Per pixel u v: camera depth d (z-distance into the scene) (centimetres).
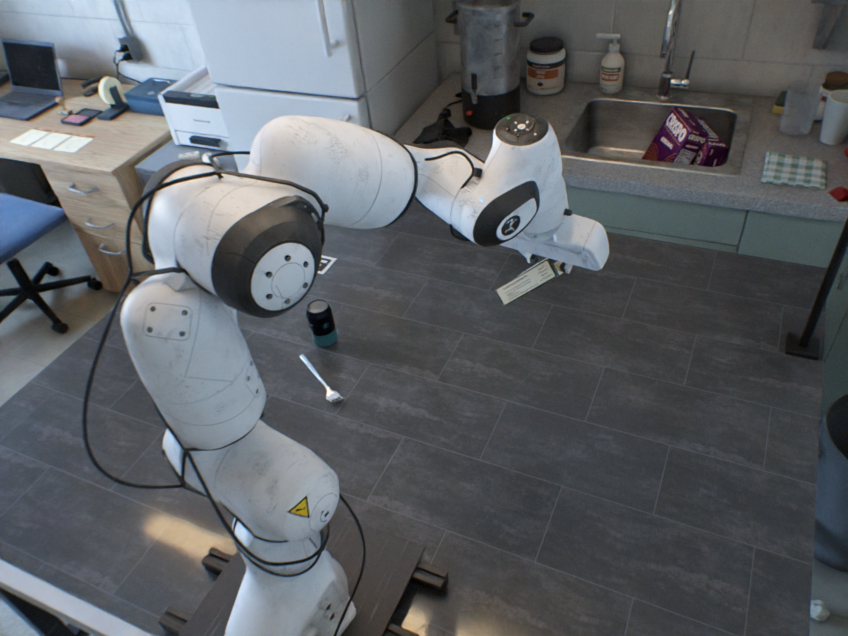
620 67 225.8
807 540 111.5
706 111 219.2
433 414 138.2
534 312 158.2
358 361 151.6
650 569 110.2
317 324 150.6
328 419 139.8
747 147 198.4
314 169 65.8
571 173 196.9
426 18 237.1
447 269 173.3
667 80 220.8
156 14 297.5
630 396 137.0
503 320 157.2
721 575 108.4
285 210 61.9
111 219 286.5
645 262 168.1
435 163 94.1
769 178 184.2
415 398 141.9
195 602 113.1
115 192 273.5
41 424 146.2
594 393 138.5
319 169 66.1
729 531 113.8
